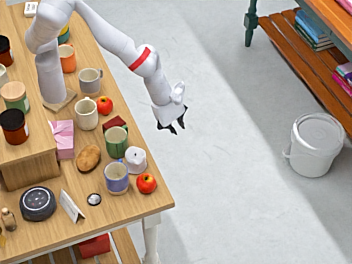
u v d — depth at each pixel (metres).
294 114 3.181
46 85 2.112
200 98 3.262
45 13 1.551
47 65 2.039
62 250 2.365
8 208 1.886
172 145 3.029
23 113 1.783
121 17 3.756
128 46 1.678
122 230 2.430
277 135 3.078
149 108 3.208
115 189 1.884
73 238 1.824
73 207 1.829
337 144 2.728
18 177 1.895
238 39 3.611
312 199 2.802
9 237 1.813
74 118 2.155
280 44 3.273
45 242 1.801
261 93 3.290
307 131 2.808
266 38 3.618
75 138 2.089
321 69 3.133
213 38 3.617
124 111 2.179
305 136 2.786
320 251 2.612
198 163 2.949
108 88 2.262
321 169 2.837
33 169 1.895
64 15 1.572
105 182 1.893
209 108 3.210
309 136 2.786
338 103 2.961
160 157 2.975
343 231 2.683
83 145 2.067
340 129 2.792
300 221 2.718
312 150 2.706
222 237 2.659
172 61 3.471
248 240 2.649
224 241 2.645
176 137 3.066
